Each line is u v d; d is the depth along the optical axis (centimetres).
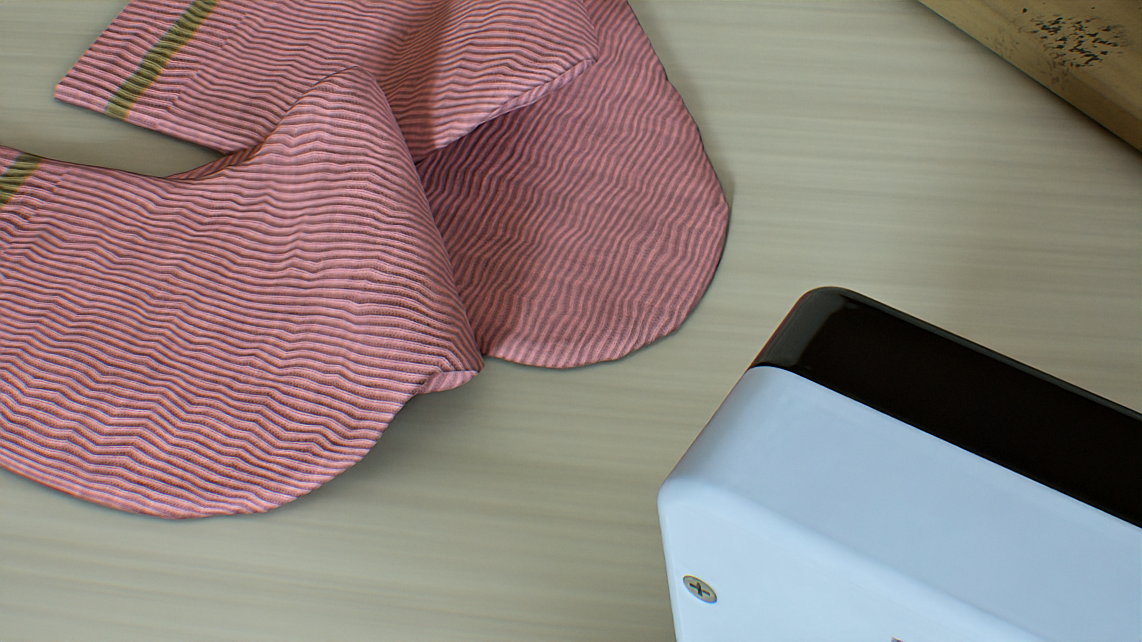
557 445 38.6
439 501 37.9
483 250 41.7
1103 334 39.3
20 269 41.9
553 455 38.4
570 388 39.5
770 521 26.5
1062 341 39.3
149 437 38.8
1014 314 39.9
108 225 42.5
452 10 44.9
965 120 43.5
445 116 41.9
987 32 44.4
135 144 45.0
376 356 38.5
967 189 42.2
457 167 43.3
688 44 45.8
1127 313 39.6
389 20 46.5
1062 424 27.1
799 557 26.4
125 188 43.2
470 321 40.4
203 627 36.3
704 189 42.3
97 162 44.7
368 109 41.3
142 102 45.4
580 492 37.8
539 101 44.5
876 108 44.0
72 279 41.6
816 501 26.6
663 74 44.9
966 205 41.9
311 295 39.8
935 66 44.7
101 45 46.9
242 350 39.8
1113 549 25.7
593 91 44.5
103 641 36.3
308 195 40.9
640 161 43.0
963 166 42.6
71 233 42.5
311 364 39.2
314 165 41.0
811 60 45.1
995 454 26.9
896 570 25.8
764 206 42.3
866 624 26.6
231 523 37.9
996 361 27.9
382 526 37.6
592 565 36.7
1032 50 43.4
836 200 42.3
